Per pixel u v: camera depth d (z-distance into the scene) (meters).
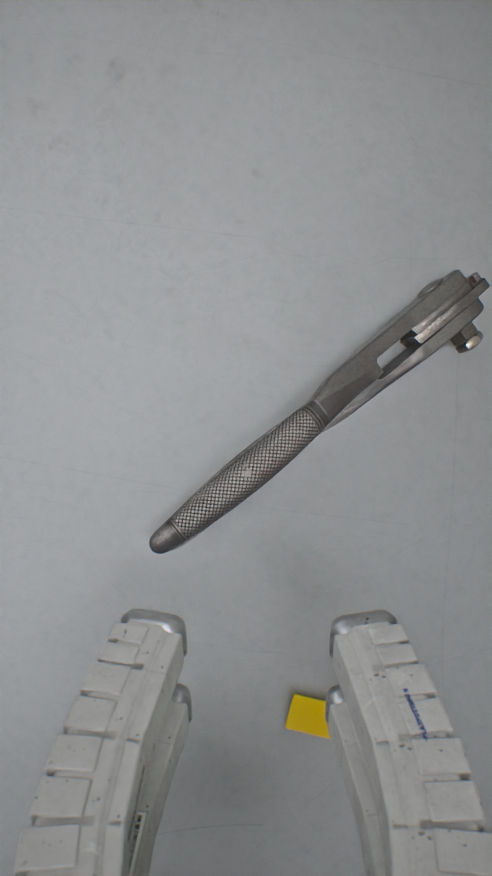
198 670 0.323
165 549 0.286
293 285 0.322
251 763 0.326
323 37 0.321
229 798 0.326
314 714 0.322
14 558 0.314
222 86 0.317
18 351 0.311
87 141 0.312
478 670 0.336
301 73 0.320
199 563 0.322
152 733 0.196
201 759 0.324
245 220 0.319
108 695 0.198
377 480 0.329
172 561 0.320
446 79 0.327
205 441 0.320
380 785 0.177
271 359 0.322
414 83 0.325
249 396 0.322
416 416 0.329
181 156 0.316
